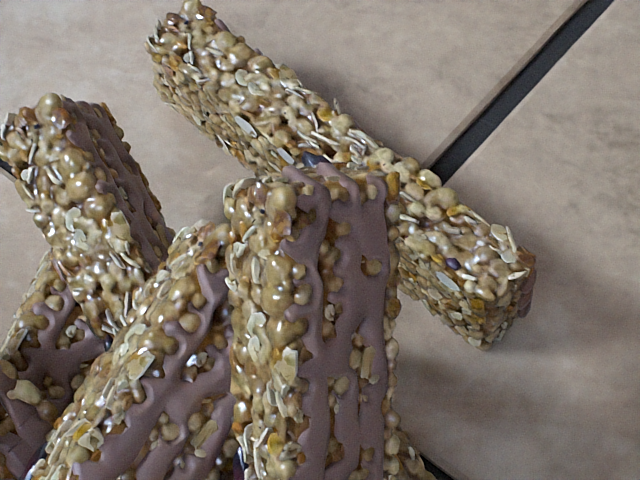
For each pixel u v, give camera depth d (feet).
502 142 1.304
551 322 1.221
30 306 1.139
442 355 1.211
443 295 1.181
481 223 1.152
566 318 1.223
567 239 1.257
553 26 1.362
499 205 1.274
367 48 1.356
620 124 1.309
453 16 1.369
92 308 1.077
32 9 1.389
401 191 1.172
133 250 1.075
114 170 1.118
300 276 0.925
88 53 1.363
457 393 1.195
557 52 1.357
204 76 1.227
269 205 0.918
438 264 1.139
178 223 1.277
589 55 1.344
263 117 1.206
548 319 1.223
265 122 1.203
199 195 1.289
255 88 1.218
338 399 0.960
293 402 0.939
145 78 1.348
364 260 0.961
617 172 1.286
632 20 1.360
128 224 1.075
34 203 1.091
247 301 0.951
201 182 1.295
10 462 1.018
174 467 0.971
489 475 1.162
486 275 1.131
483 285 1.128
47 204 1.085
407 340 1.218
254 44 1.362
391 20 1.370
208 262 0.981
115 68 1.354
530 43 1.353
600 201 1.273
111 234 1.073
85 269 1.078
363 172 0.957
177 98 1.285
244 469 0.975
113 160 1.121
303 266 0.926
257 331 0.945
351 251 0.946
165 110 1.331
